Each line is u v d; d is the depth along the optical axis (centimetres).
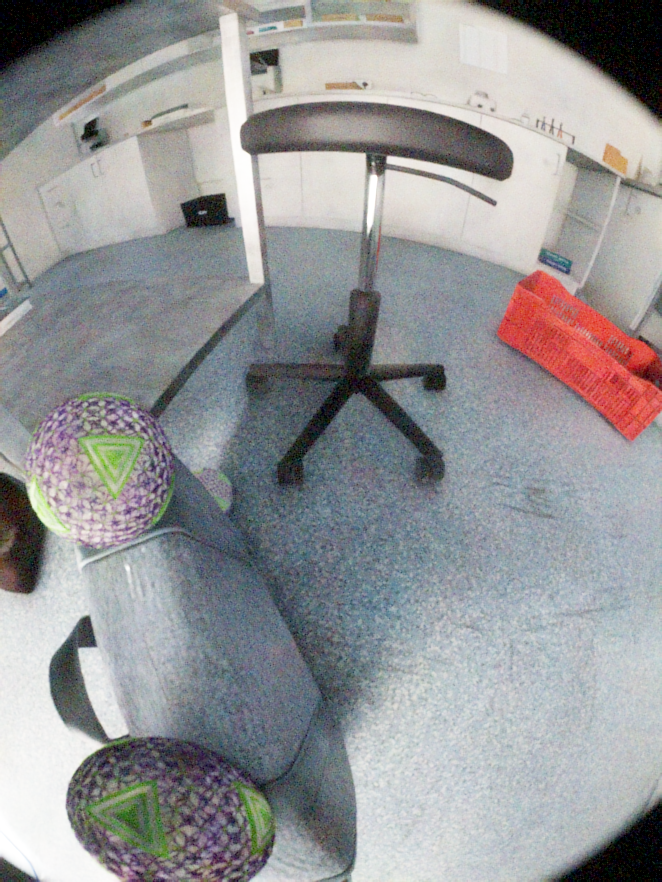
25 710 29.3
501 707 31.6
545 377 72.7
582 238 92.1
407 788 25.8
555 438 60.2
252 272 60.4
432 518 51.7
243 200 45.3
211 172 161.2
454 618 41.7
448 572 46.1
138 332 54.3
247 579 28.5
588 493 51.3
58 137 101.8
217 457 60.6
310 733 16.8
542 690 31.4
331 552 49.4
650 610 32.6
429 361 75.0
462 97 67.2
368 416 64.9
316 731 18.2
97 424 12.8
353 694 36.5
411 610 43.2
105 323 58.9
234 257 123.4
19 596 43.1
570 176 77.1
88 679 36.0
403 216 122.5
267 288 64.6
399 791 25.6
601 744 19.3
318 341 80.2
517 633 38.5
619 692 25.0
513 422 63.1
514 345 78.5
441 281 105.3
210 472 48.8
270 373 62.8
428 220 119.1
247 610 23.6
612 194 50.8
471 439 60.8
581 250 96.4
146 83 79.6
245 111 27.8
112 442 12.9
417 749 30.0
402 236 137.8
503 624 39.8
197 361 49.6
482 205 98.9
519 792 19.8
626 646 30.4
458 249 130.8
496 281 111.2
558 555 44.9
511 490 53.5
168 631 15.2
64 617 42.0
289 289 99.2
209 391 71.1
